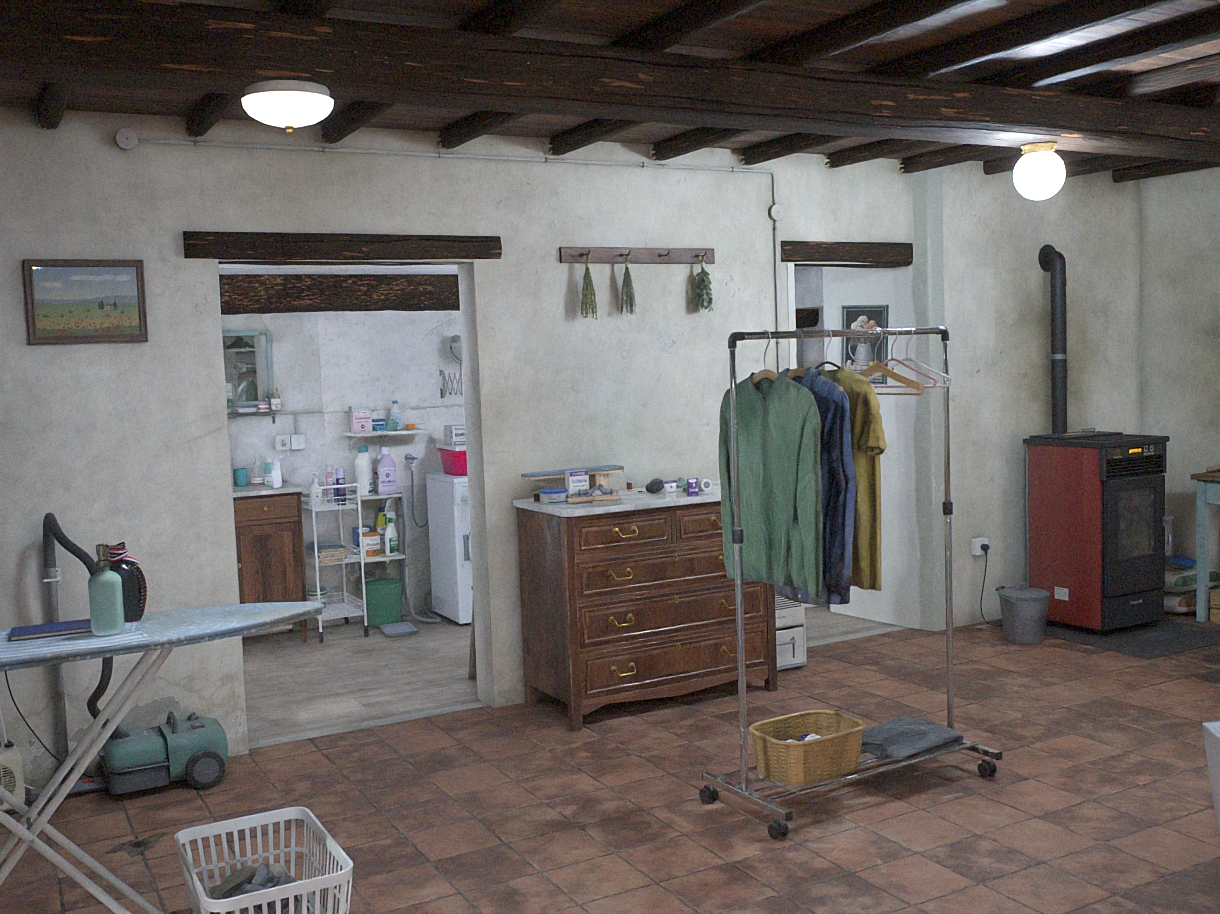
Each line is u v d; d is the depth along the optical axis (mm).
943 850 3569
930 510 6271
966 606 6415
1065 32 3430
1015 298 6470
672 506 5018
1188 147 4662
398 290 6218
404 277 6235
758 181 5731
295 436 6814
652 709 5109
